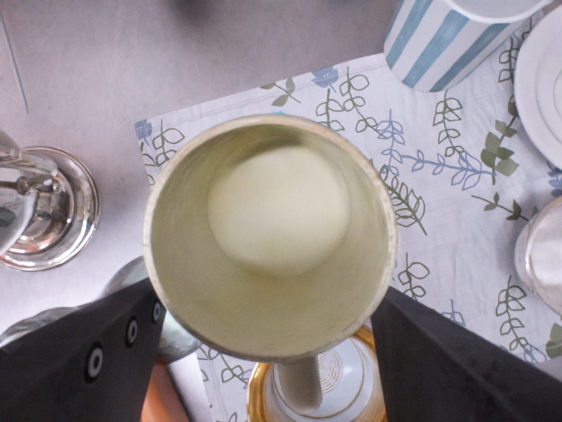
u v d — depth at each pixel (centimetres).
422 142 31.1
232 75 31.6
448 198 30.8
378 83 31.5
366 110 31.3
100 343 8.0
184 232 14.8
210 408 29.2
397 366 10.6
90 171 30.5
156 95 31.4
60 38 31.7
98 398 8.0
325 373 28.2
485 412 6.3
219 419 29.1
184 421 27.6
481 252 30.4
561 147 28.9
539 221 25.7
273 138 17.0
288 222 18.0
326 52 31.8
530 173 31.0
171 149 30.9
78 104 31.2
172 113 31.1
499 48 31.9
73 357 6.9
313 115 31.2
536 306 30.1
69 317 8.7
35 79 31.4
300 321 13.7
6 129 31.0
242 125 10.0
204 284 14.5
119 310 9.3
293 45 31.9
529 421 5.3
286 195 17.8
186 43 31.8
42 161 16.9
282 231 18.1
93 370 7.6
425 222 30.5
